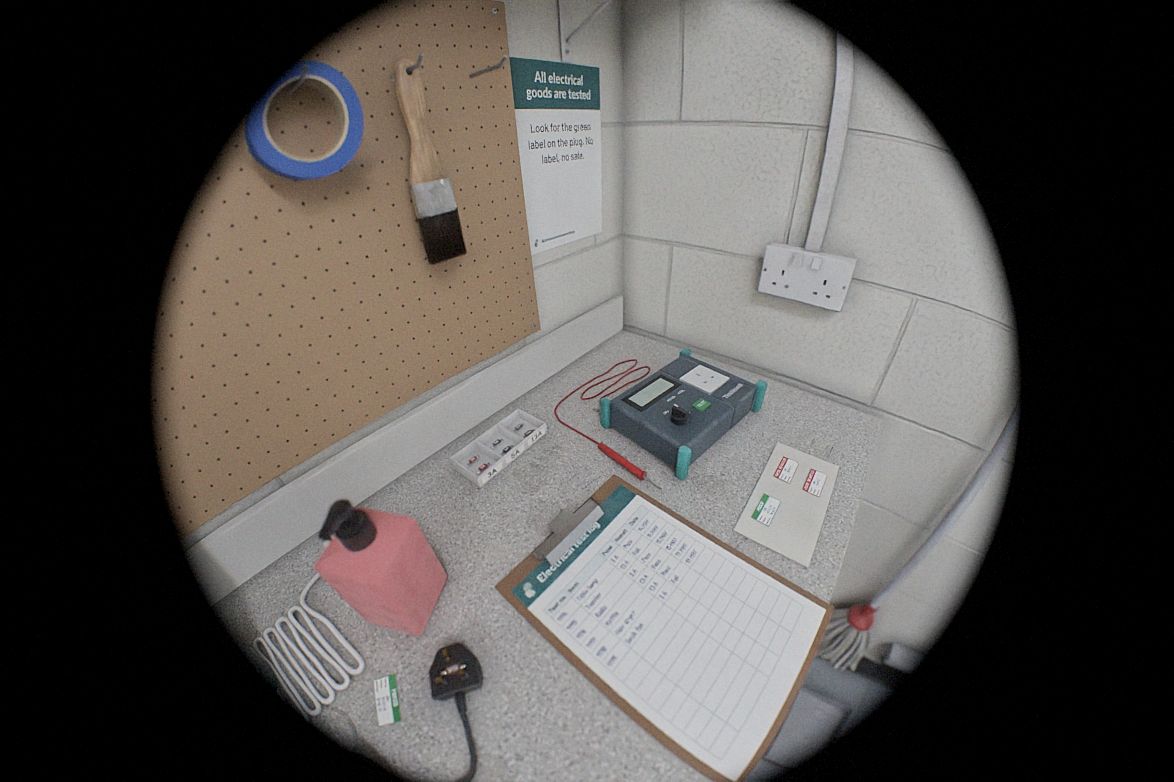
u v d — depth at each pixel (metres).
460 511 0.530
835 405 0.677
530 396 0.744
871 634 0.831
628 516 0.508
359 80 0.348
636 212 0.796
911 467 0.659
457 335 0.575
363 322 0.457
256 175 0.313
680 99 0.623
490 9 0.414
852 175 0.518
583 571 0.448
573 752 0.301
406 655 0.374
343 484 0.513
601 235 0.789
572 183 0.672
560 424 0.672
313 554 0.473
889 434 0.663
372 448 0.532
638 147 0.720
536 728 0.319
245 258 0.334
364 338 0.465
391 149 0.405
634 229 0.820
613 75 0.646
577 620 0.401
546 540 0.479
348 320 0.442
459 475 0.585
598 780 0.280
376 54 0.347
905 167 0.464
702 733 0.305
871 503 0.749
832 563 0.435
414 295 0.498
